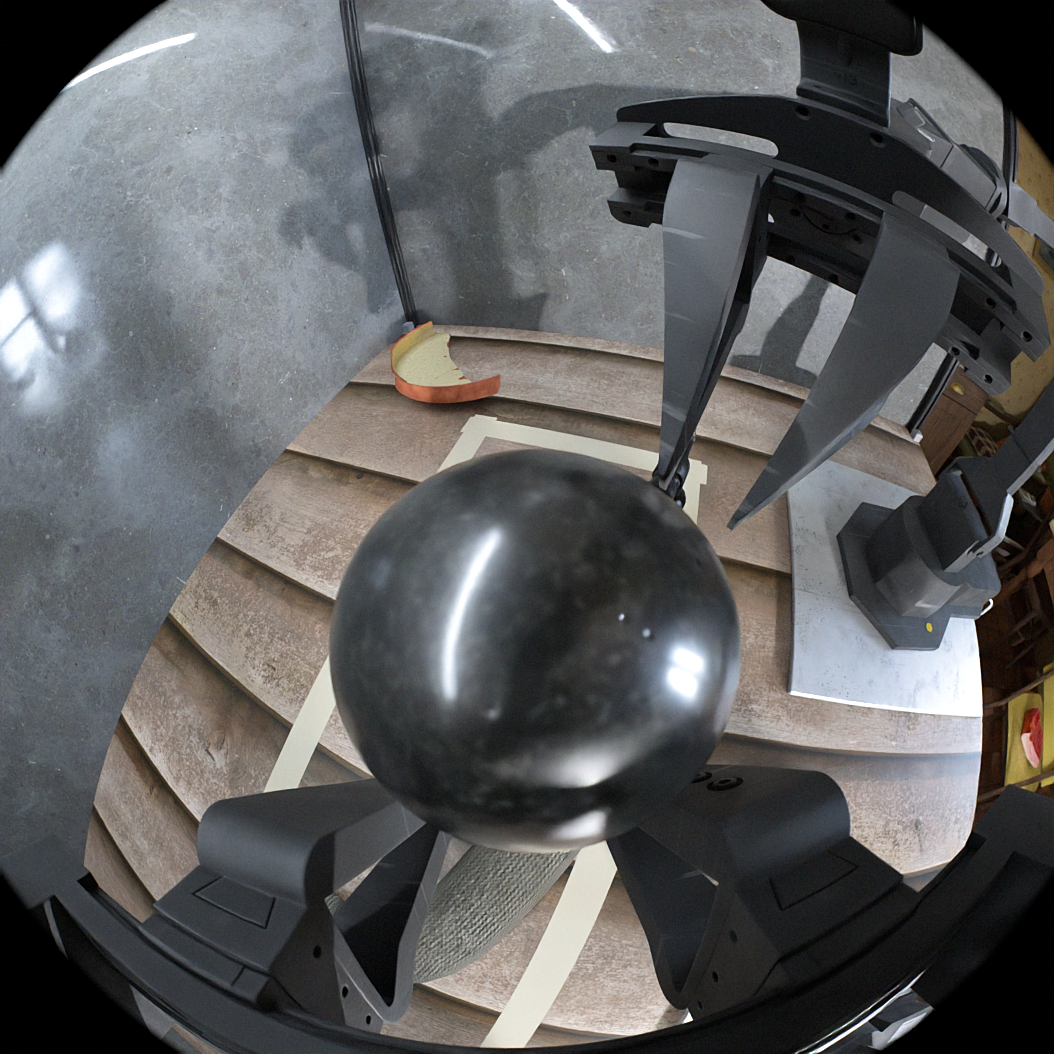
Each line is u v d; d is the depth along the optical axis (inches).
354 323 23.86
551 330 26.85
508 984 6.03
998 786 17.39
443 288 26.47
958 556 8.52
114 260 6.91
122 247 6.95
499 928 7.19
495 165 17.40
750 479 17.30
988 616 36.90
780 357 21.29
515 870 8.27
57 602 7.84
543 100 13.02
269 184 12.53
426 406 22.39
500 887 7.98
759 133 2.28
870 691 10.22
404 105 14.18
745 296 3.60
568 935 7.23
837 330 17.69
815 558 14.00
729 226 2.22
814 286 16.40
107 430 9.83
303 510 18.19
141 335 10.08
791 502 15.86
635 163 3.21
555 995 5.65
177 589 15.32
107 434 9.88
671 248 2.50
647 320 23.48
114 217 5.64
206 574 16.15
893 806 7.36
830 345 18.73
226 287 13.58
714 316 2.45
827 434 2.12
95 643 9.97
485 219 20.88
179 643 13.72
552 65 10.85
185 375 13.30
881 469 17.18
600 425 20.16
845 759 9.23
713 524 15.92
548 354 24.99
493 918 7.39
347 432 21.69
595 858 8.89
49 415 6.52
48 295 4.35
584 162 15.95
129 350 9.75
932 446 46.59
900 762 8.35
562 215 19.32
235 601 15.12
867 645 11.33
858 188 2.04
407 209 21.27
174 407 13.24
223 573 16.13
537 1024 4.76
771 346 21.01
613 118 13.06
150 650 13.39
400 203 20.92
